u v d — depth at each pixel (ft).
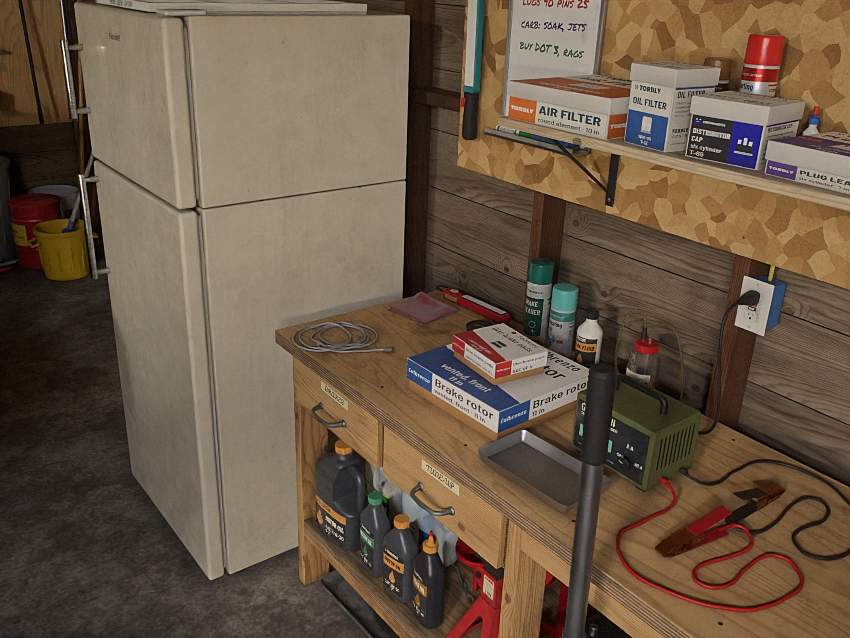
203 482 7.712
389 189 7.878
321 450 7.861
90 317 14.323
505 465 5.376
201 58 6.360
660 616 4.227
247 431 7.817
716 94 4.723
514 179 7.262
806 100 5.032
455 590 7.188
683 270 6.424
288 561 8.676
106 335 13.669
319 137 7.224
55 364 12.641
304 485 7.879
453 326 7.513
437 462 5.618
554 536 4.780
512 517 5.065
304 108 7.041
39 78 17.066
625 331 7.036
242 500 8.059
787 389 5.919
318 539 7.827
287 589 8.288
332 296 7.893
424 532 7.346
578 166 6.629
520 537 5.263
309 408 7.229
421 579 6.618
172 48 6.202
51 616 7.839
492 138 7.379
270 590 8.267
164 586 8.266
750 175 4.372
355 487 7.633
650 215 6.158
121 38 6.878
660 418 5.162
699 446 5.741
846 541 4.822
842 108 4.870
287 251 7.417
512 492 5.157
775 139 4.370
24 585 8.210
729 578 4.489
